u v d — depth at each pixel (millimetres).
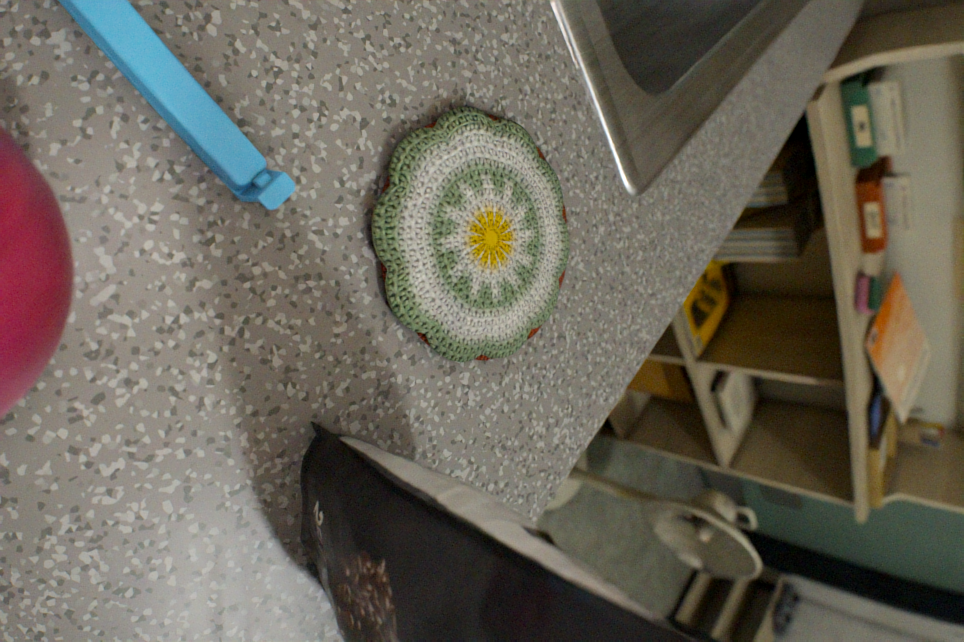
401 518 142
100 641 136
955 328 1083
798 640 2186
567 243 254
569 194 268
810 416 1503
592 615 88
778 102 466
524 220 232
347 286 187
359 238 189
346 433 190
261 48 160
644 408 1841
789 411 1553
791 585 2182
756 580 2506
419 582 123
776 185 902
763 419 1576
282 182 155
